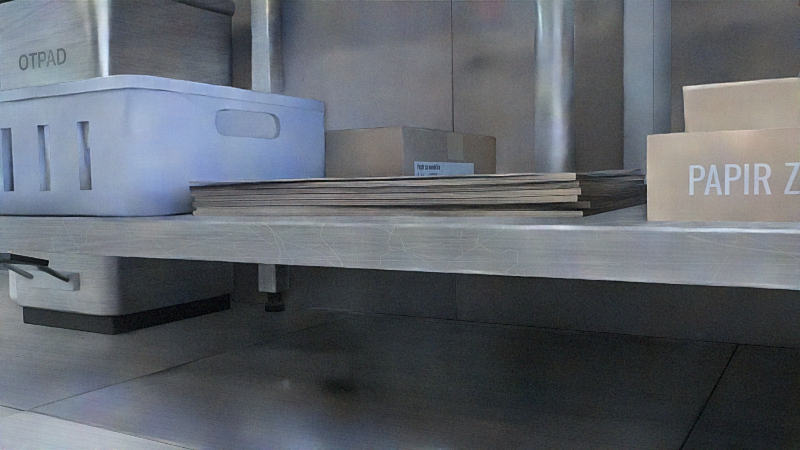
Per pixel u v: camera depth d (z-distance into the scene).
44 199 0.681
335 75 1.293
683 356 0.938
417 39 1.208
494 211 0.509
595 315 1.089
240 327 1.182
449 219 0.493
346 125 1.288
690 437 0.643
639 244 0.390
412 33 1.212
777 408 0.718
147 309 1.176
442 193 0.527
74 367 0.938
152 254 0.577
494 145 1.095
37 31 1.150
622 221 0.432
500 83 1.140
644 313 1.053
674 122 1.016
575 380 0.836
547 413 0.719
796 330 0.957
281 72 1.313
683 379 0.831
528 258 0.421
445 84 1.188
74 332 1.166
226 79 1.311
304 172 0.823
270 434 0.673
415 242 0.458
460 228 0.442
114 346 1.058
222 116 0.940
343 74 1.285
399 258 0.464
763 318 0.975
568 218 0.477
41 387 0.845
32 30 1.156
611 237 0.397
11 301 1.503
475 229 0.437
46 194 0.679
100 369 0.925
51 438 0.672
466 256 0.441
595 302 1.087
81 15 1.095
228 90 0.713
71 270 1.154
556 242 0.412
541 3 0.910
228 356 0.984
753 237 0.362
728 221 0.412
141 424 0.707
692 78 1.001
